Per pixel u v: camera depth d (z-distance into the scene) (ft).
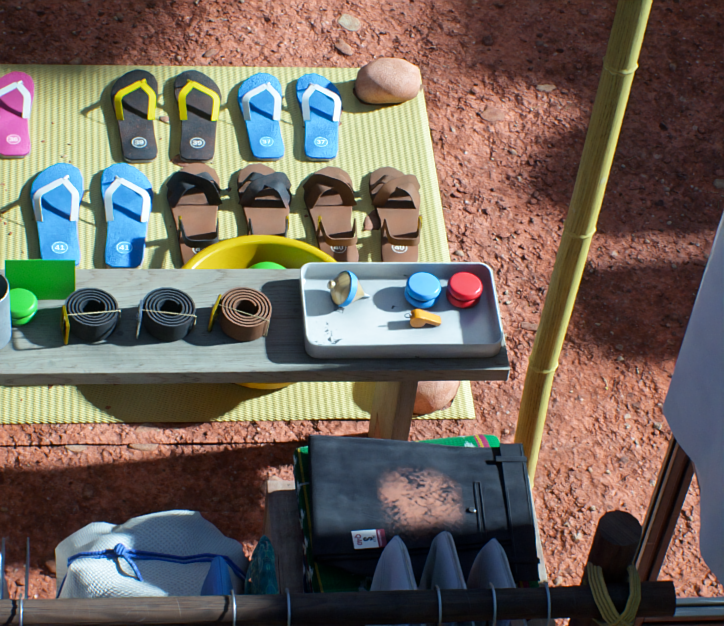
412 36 14.134
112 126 13.263
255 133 13.278
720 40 14.400
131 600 6.768
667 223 13.162
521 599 6.904
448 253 12.799
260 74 13.649
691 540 11.544
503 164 13.391
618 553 6.879
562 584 11.267
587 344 12.427
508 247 12.892
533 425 10.930
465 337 10.592
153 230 12.697
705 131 13.767
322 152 13.220
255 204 12.870
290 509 10.240
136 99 13.383
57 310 10.473
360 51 13.978
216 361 10.349
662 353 12.434
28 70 13.534
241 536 11.277
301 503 9.815
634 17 8.875
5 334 10.229
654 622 10.369
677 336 12.536
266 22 14.084
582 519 11.566
